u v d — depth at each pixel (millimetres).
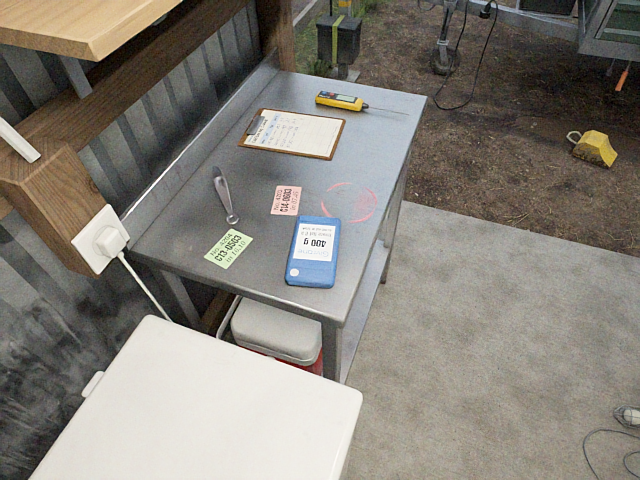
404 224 2021
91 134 675
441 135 2464
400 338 1644
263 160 978
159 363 725
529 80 2820
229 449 635
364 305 1450
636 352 1586
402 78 2872
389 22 3426
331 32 2495
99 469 622
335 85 1177
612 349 1595
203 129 945
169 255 805
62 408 856
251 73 1094
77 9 429
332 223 812
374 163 962
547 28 2343
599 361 1567
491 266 1853
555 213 2053
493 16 2483
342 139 1021
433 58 2818
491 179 2216
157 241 828
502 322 1678
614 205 2078
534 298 1745
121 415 671
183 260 797
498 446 1390
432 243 1943
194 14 835
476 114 2589
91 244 639
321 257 760
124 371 717
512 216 2046
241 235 832
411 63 2998
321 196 898
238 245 816
